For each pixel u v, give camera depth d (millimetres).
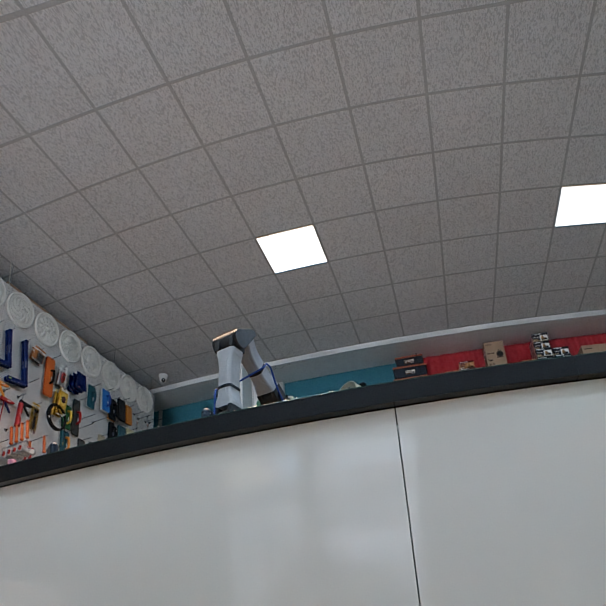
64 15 2443
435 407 1093
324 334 6563
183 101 3079
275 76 3016
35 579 1154
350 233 4794
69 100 2888
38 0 2372
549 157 3971
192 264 4874
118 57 2691
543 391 1067
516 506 1025
